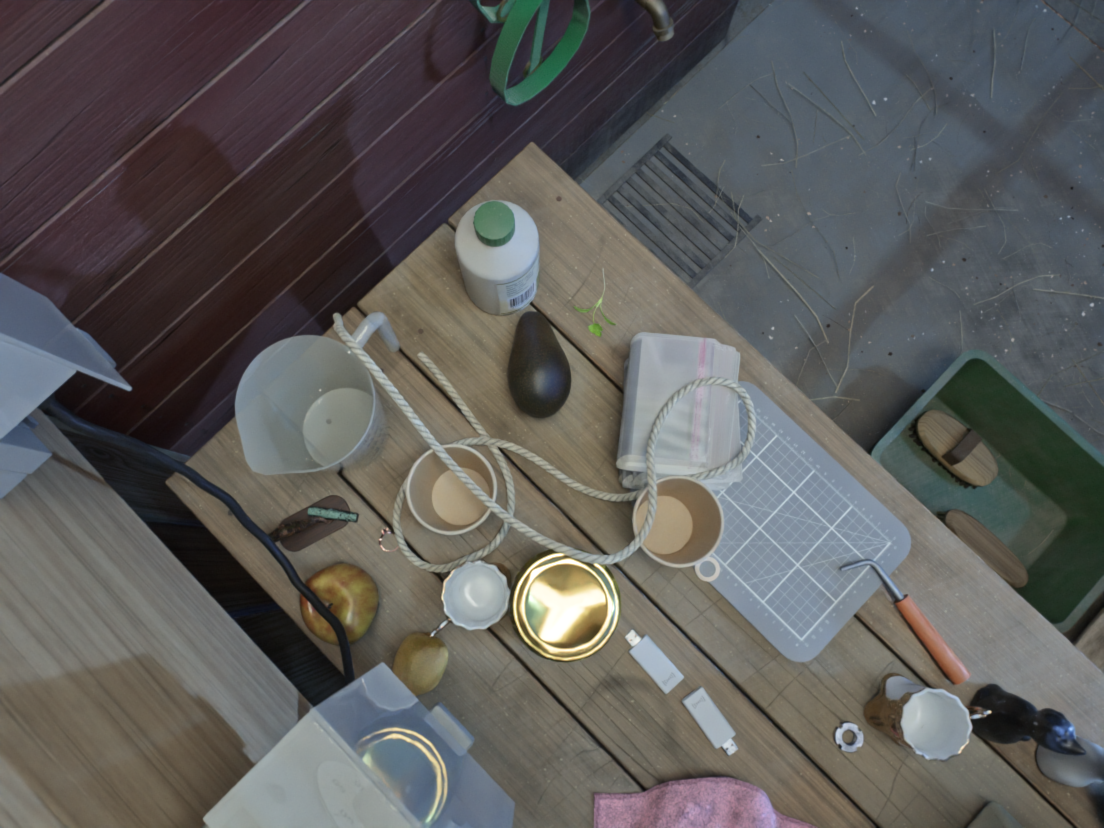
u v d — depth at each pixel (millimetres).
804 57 1874
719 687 778
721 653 784
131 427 1112
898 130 1845
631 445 745
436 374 821
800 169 1828
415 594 792
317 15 789
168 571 611
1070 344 1764
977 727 758
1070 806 763
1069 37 1886
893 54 1876
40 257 750
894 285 1784
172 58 694
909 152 1836
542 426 820
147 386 1064
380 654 782
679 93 1857
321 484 809
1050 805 777
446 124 1148
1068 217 1812
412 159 1149
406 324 837
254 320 1149
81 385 949
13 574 433
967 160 1834
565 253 851
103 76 655
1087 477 1571
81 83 644
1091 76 1869
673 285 845
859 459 816
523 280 752
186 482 809
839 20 1890
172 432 1215
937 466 1714
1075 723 775
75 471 620
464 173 1315
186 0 661
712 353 763
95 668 424
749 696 780
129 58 661
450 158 1237
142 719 421
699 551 729
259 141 864
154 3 640
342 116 944
